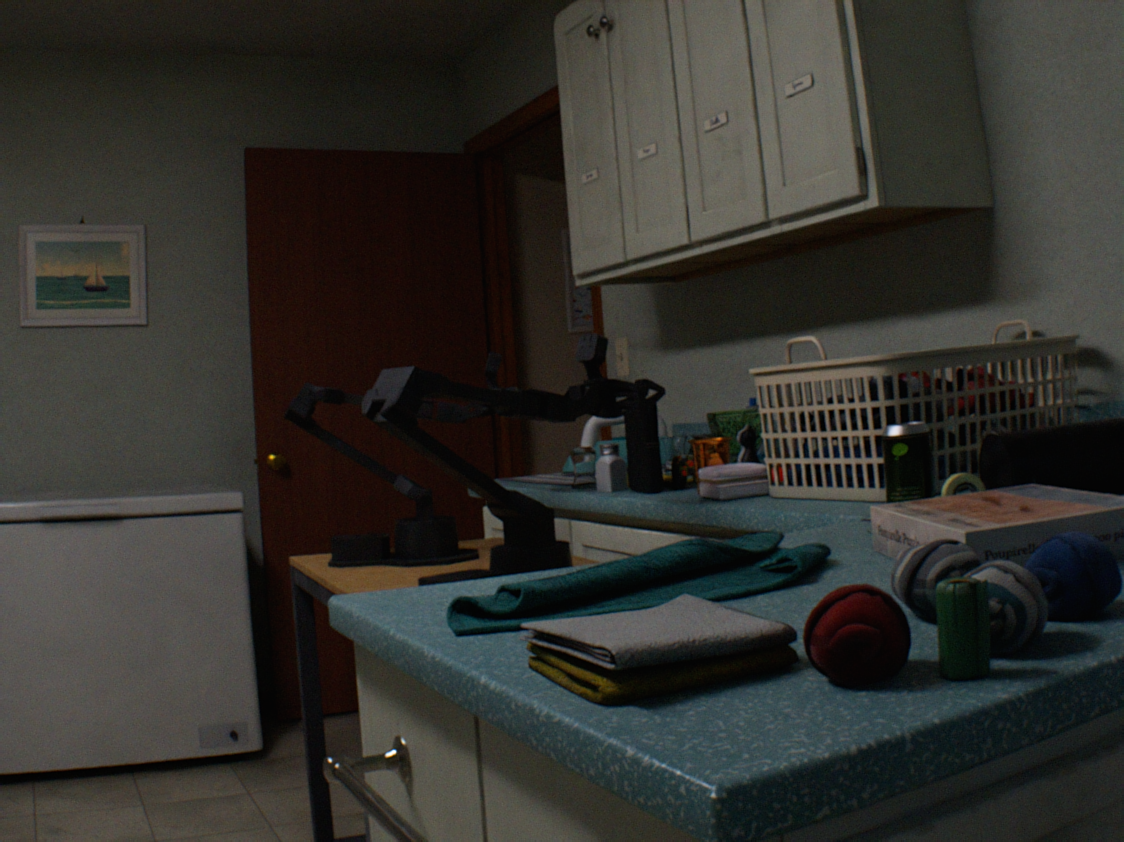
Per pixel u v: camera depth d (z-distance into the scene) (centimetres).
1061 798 62.0
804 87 215.7
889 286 239.4
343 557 223.0
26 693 308.7
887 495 146.7
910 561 84.8
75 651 317.1
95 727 314.7
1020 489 119.8
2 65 399.5
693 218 251.4
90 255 400.4
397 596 118.2
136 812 284.1
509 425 441.2
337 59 452.7
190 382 407.9
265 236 409.8
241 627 338.5
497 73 434.1
